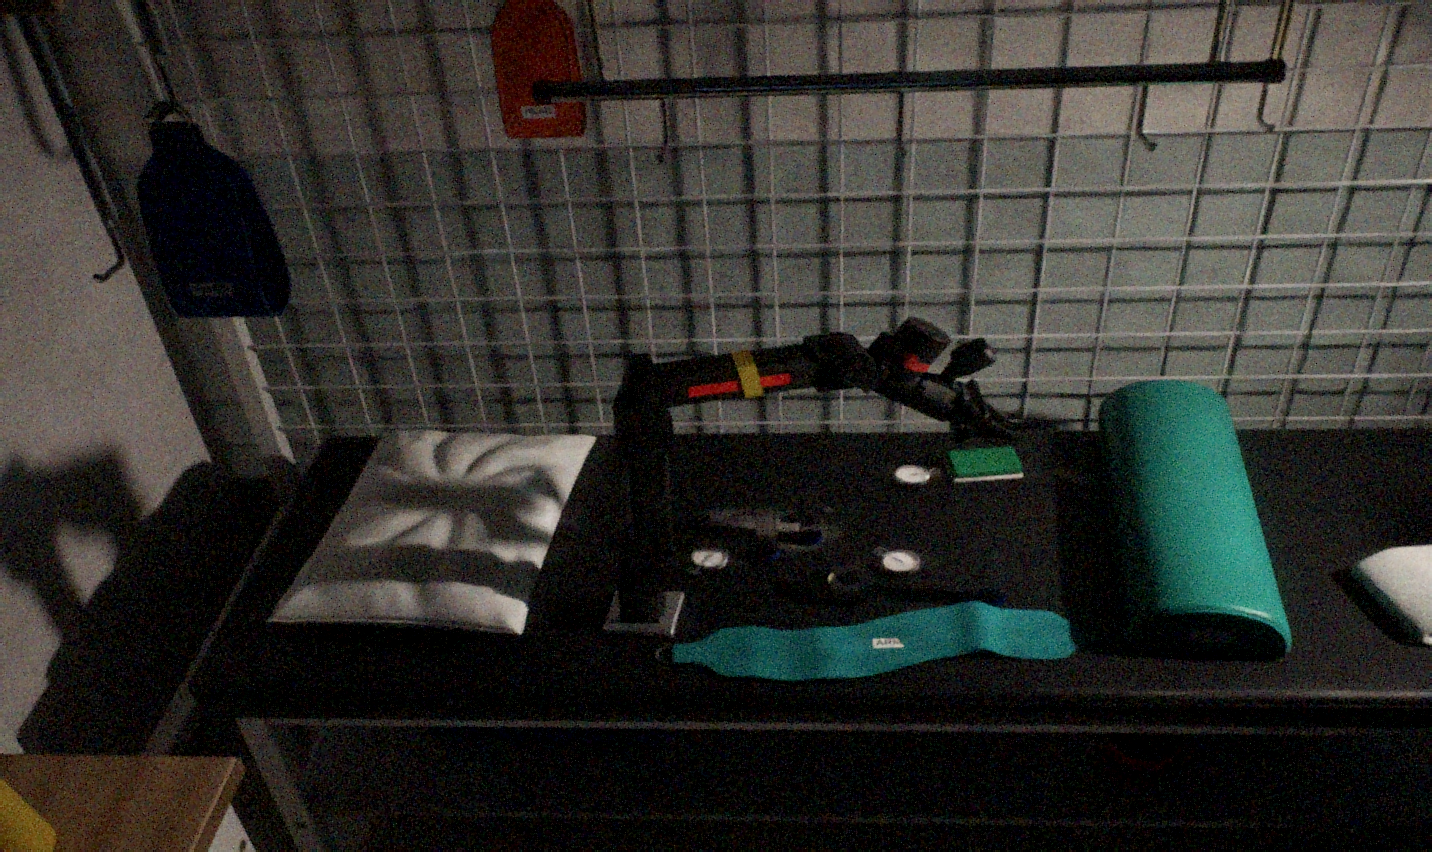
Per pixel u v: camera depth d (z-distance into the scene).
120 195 2.166
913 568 1.898
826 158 2.052
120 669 2.151
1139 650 1.753
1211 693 1.684
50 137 1.973
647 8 1.909
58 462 1.983
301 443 2.507
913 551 1.954
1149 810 1.922
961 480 2.083
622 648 1.805
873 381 1.631
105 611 2.108
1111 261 2.075
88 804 1.332
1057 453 2.143
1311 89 1.936
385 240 2.196
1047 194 2.073
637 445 1.605
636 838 2.169
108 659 2.115
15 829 1.241
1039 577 1.890
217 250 1.284
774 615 1.847
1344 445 2.122
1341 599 1.817
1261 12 1.865
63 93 1.220
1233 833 2.119
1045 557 1.926
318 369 2.386
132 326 2.202
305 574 1.876
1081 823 1.918
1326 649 1.737
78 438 2.037
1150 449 1.996
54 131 1.983
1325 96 1.942
